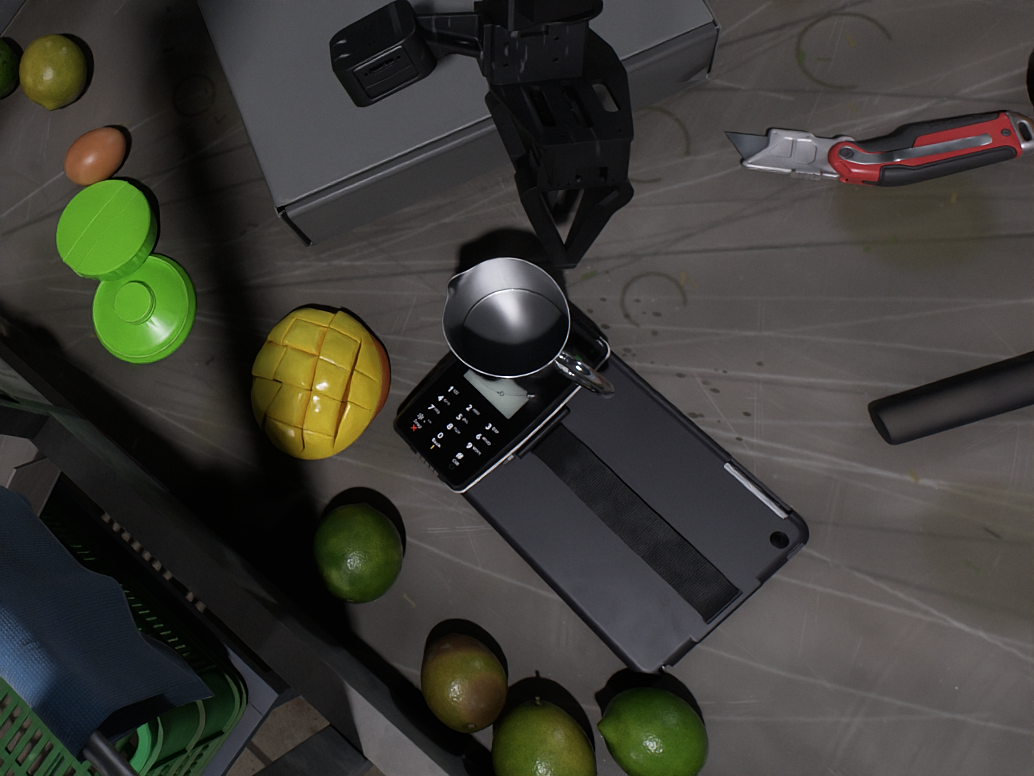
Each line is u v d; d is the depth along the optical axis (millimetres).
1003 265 651
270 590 746
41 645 501
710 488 668
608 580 676
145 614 1240
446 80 735
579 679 676
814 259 691
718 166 729
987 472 626
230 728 1216
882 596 628
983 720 595
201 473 808
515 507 708
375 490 756
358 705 657
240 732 1226
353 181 740
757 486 664
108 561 1308
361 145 746
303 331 772
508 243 769
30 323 902
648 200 740
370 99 549
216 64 904
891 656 619
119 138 887
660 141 748
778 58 734
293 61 784
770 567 645
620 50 696
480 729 663
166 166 895
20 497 664
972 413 620
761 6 748
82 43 964
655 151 748
